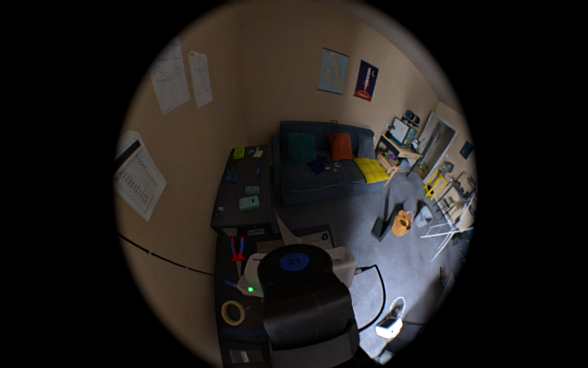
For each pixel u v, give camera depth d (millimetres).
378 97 1440
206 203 519
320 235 535
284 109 1491
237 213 555
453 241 1044
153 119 153
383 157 1753
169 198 253
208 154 560
